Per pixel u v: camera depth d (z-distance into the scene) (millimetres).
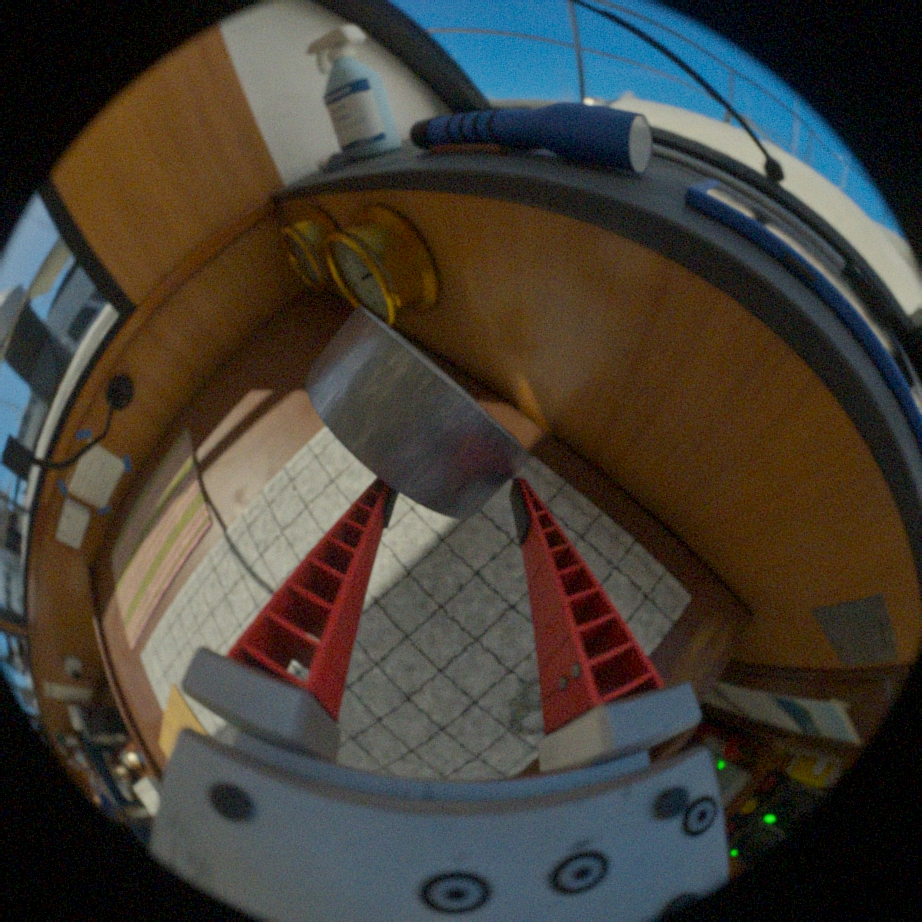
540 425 297
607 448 234
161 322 294
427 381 87
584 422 236
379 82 132
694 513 189
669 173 127
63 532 201
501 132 122
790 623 123
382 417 90
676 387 138
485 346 265
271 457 322
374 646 220
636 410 178
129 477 365
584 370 192
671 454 175
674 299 102
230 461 333
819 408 61
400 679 205
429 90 264
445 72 200
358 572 73
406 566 247
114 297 186
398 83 223
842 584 62
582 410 227
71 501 227
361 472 290
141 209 132
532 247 142
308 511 281
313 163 297
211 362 425
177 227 211
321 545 74
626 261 107
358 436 92
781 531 113
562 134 96
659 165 145
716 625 178
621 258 108
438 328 303
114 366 250
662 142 186
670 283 98
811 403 64
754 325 74
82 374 190
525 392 274
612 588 213
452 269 210
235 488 313
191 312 334
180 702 184
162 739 145
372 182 166
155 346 308
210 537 290
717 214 72
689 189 73
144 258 197
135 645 226
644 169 102
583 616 77
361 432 91
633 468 223
